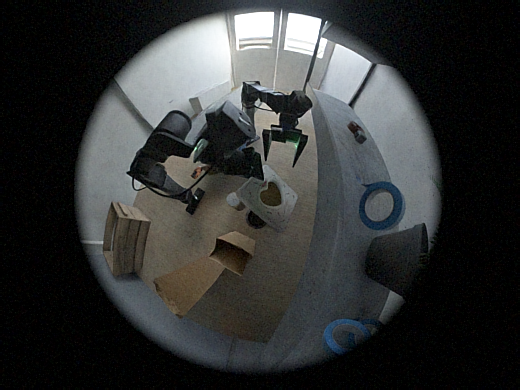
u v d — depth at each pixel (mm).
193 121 829
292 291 388
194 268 246
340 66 372
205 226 521
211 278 249
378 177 181
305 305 74
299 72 934
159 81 322
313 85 1076
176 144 107
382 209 145
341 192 112
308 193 602
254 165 235
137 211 467
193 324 225
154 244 443
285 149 727
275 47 587
